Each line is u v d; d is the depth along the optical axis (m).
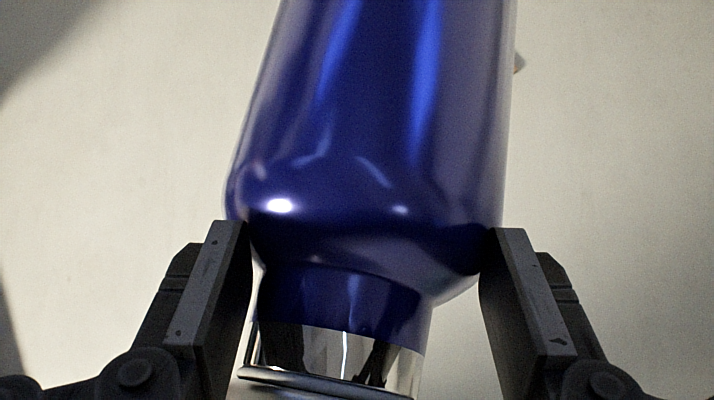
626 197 0.612
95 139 0.629
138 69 0.645
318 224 0.106
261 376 0.106
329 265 0.110
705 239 0.603
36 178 0.620
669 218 0.607
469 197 0.110
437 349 0.583
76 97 0.638
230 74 0.643
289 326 0.108
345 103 0.110
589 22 0.652
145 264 0.601
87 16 0.658
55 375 0.579
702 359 0.578
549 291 0.095
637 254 0.600
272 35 0.138
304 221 0.107
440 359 0.581
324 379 0.103
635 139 0.625
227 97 0.637
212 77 0.642
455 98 0.115
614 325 0.586
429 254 0.109
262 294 0.118
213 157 0.624
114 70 0.645
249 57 0.646
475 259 0.116
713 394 0.571
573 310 0.096
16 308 0.593
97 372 0.580
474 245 0.113
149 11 0.659
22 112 0.636
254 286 0.596
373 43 0.116
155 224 0.610
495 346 0.107
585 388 0.076
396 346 0.109
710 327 0.585
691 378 0.575
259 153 0.114
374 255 0.107
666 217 0.608
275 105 0.118
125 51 0.649
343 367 0.103
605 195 0.613
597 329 0.585
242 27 0.654
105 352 0.584
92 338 0.587
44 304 0.594
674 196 0.612
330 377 0.102
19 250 0.605
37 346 0.585
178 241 0.606
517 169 0.619
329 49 0.118
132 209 0.613
